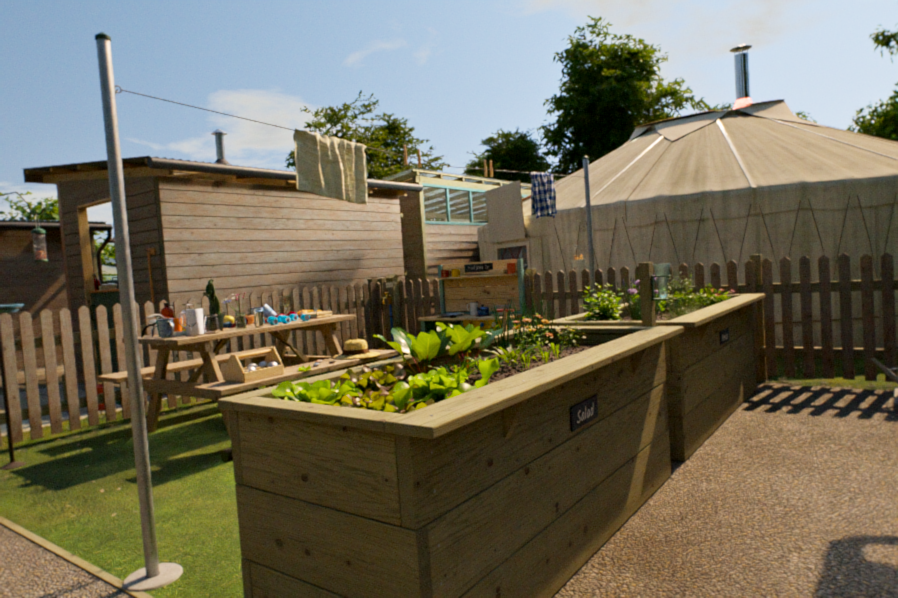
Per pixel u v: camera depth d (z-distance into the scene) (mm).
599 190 6931
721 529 2256
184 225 5931
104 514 2831
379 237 8127
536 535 1809
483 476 1589
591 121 29268
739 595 1819
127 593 2085
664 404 2778
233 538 2465
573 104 29517
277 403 1657
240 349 6389
